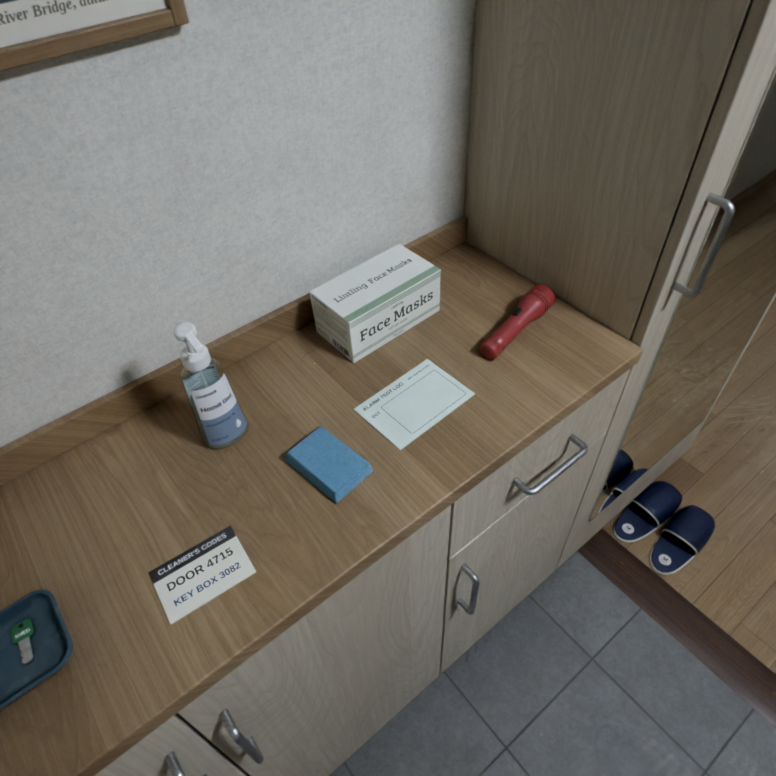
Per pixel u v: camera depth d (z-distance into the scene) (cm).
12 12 52.2
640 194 78.1
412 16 78.9
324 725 99.0
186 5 61.4
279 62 71.0
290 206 83.9
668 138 71.4
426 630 105.4
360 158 86.9
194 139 69.8
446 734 133.3
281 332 94.7
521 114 87.2
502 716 135.2
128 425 84.4
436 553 85.8
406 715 136.2
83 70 58.9
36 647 63.0
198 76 66.1
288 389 87.8
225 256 81.8
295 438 81.4
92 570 69.3
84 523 73.7
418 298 92.7
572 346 91.4
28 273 66.5
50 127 59.9
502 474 84.5
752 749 128.7
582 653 143.8
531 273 102.2
